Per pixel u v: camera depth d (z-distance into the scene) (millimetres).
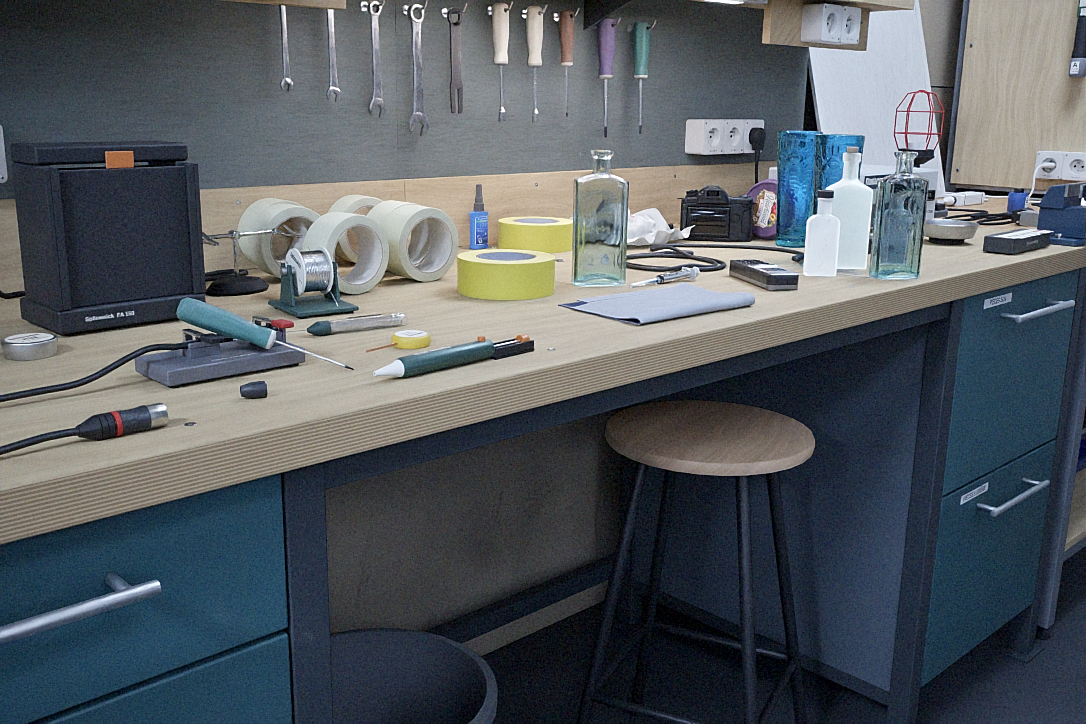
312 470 906
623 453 1604
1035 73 2891
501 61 1812
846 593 1949
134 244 1164
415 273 1479
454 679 1539
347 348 1099
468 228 1858
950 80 3206
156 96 1452
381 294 1399
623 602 2377
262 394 911
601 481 2412
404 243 1456
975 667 2236
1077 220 2005
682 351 1185
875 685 1935
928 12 3039
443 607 2140
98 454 768
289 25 1570
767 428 1685
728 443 1608
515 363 1049
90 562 784
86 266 1130
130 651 819
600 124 2064
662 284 1510
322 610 941
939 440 1770
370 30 1667
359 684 1581
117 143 1163
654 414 1749
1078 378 2209
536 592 2146
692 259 1750
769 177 2251
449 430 1013
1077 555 2801
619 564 1675
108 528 788
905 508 1835
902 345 1791
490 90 1858
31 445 766
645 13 2094
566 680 2160
